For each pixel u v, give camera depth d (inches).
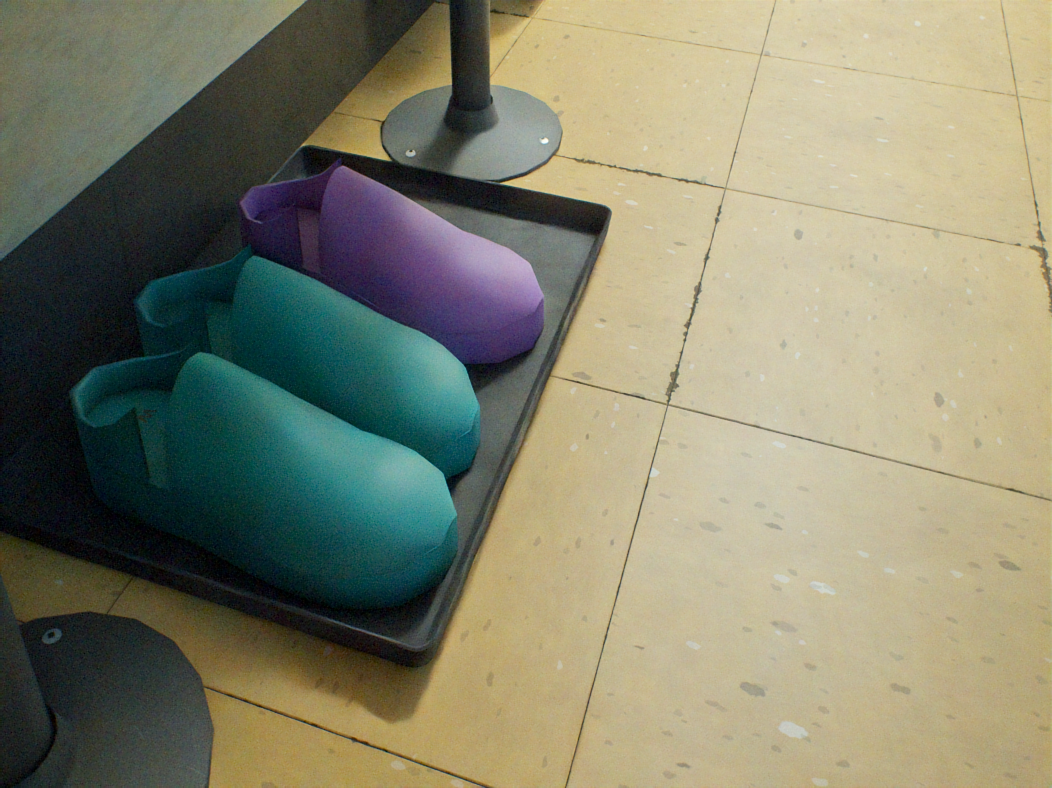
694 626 24.29
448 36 49.42
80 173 29.47
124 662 22.87
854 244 36.64
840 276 35.14
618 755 21.79
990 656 23.83
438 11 51.69
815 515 26.98
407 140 41.00
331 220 30.91
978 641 24.14
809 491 27.62
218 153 35.99
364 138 41.71
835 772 21.61
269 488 23.65
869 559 25.91
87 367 30.52
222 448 23.85
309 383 26.94
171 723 21.81
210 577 24.83
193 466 24.14
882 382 31.03
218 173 36.18
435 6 52.17
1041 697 23.05
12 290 27.42
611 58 47.94
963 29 51.35
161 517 25.46
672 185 39.43
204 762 21.27
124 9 30.25
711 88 45.79
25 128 27.16
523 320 30.85
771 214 38.02
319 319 27.24
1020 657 23.83
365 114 43.26
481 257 30.94
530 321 31.05
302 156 39.10
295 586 24.08
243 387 24.50
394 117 42.59
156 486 24.94
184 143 33.95
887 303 34.04
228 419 23.98
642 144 41.81
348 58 44.70
